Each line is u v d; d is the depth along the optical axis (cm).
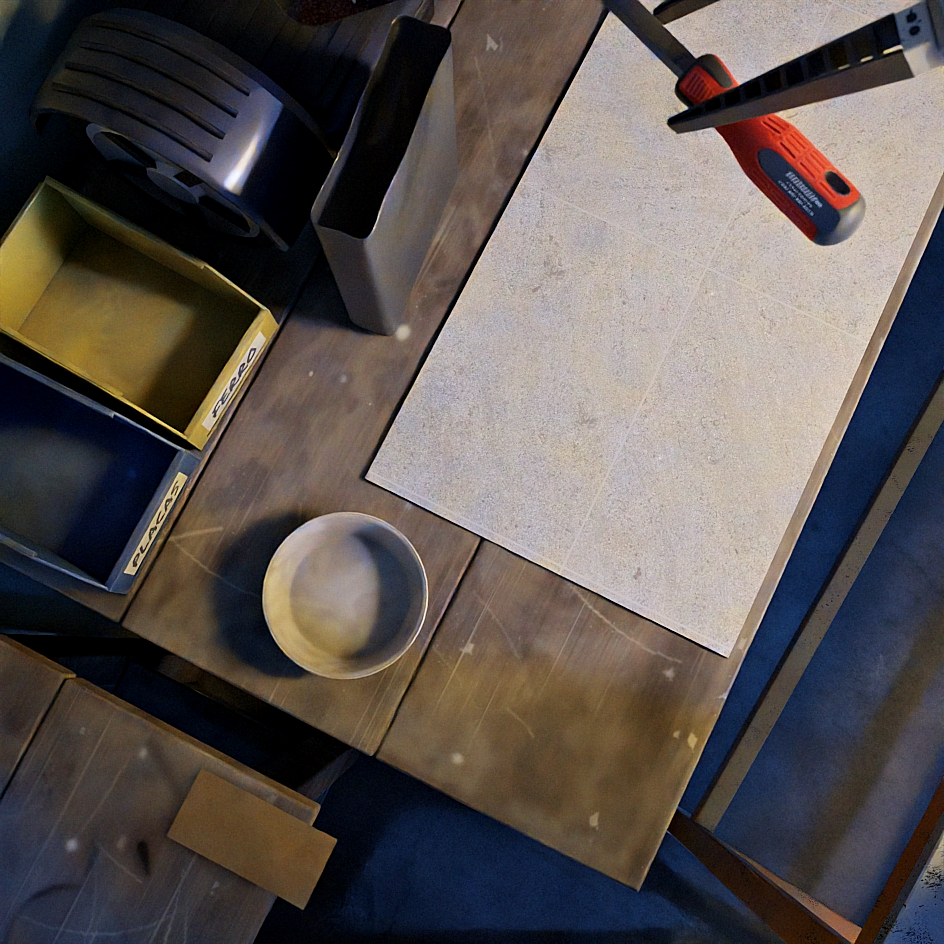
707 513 70.5
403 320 73.3
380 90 59.8
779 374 72.1
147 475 71.3
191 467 70.6
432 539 70.6
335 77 63.6
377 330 71.8
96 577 68.6
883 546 150.2
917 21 41.3
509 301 73.2
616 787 67.7
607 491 70.8
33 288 72.3
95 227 74.3
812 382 72.0
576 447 71.3
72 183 75.3
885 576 149.5
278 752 111.0
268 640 69.5
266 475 71.5
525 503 70.7
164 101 56.8
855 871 142.5
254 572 70.3
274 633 67.2
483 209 74.7
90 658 101.4
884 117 75.4
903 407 153.8
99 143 65.6
